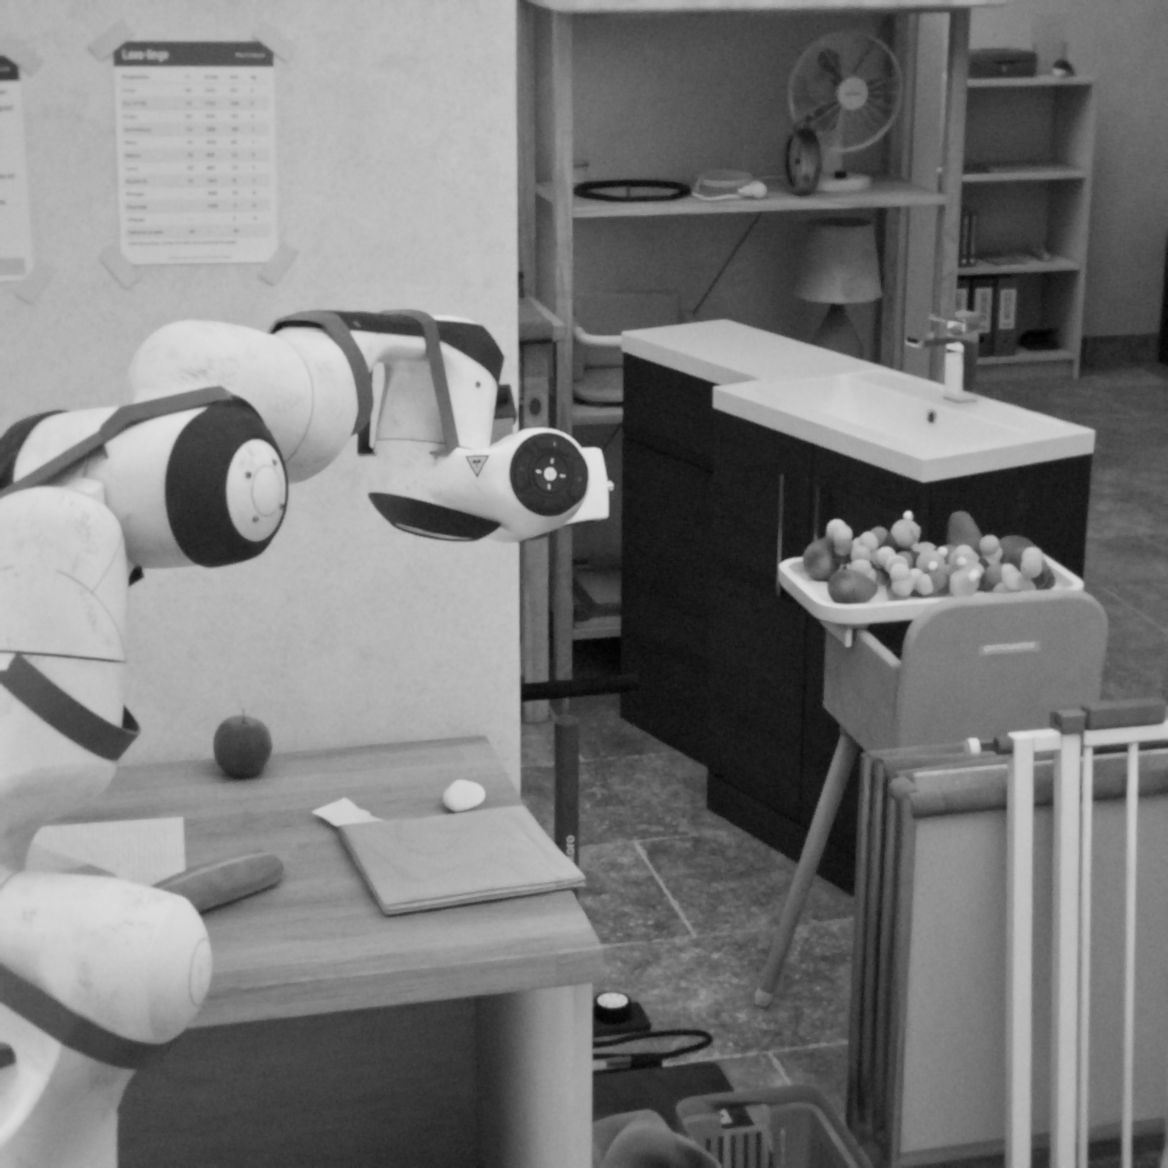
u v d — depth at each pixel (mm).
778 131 5286
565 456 1912
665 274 5323
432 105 2335
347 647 2486
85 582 1494
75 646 1486
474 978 2038
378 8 2294
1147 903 3093
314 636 2473
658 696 4844
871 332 5487
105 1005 1454
